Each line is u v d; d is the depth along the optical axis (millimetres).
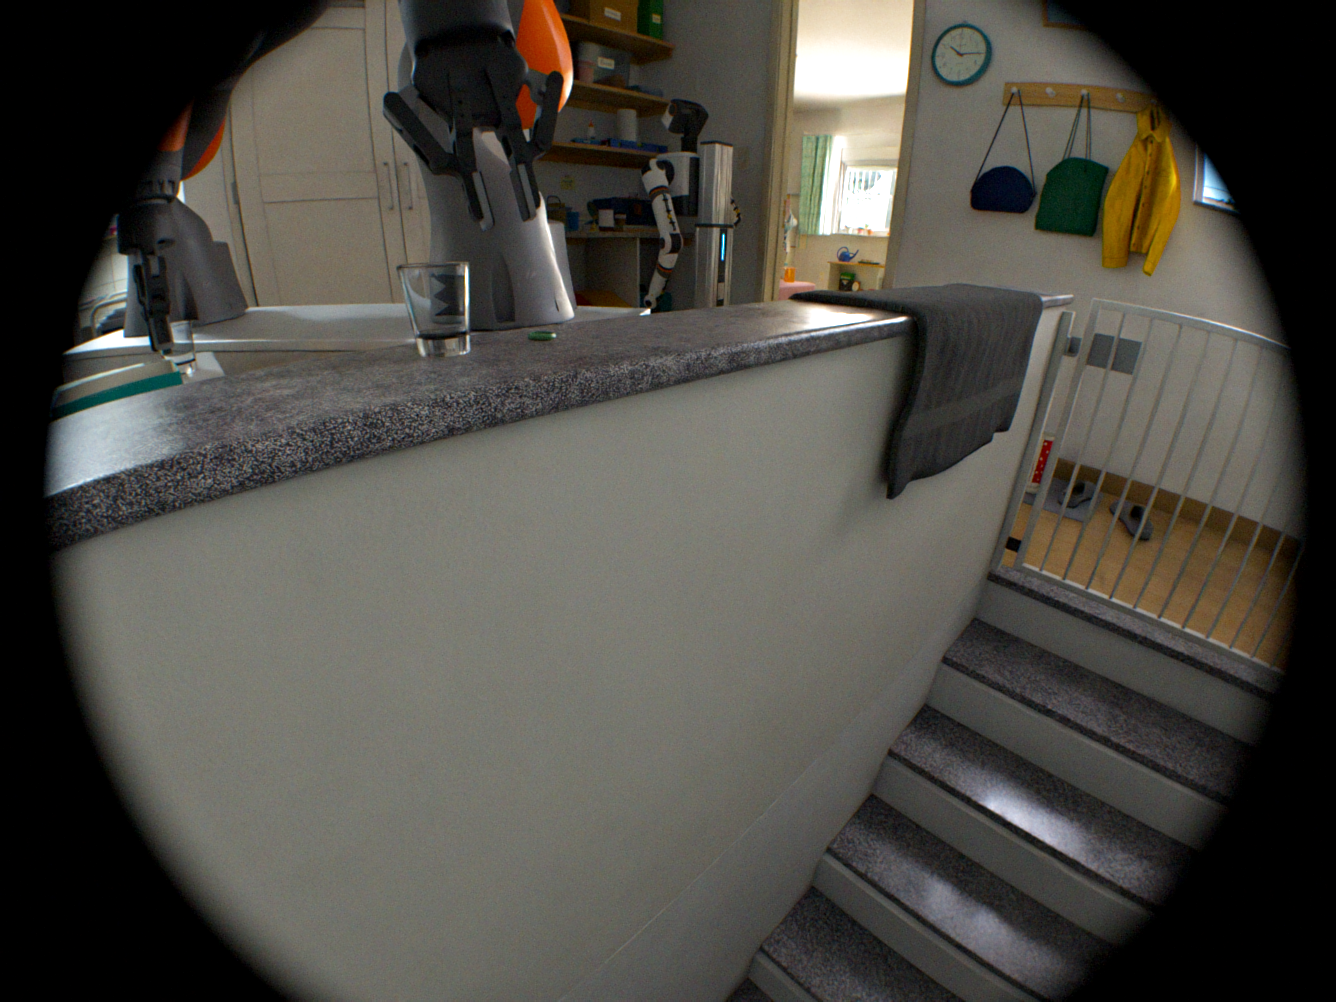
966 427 874
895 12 3775
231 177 1564
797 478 592
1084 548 1720
